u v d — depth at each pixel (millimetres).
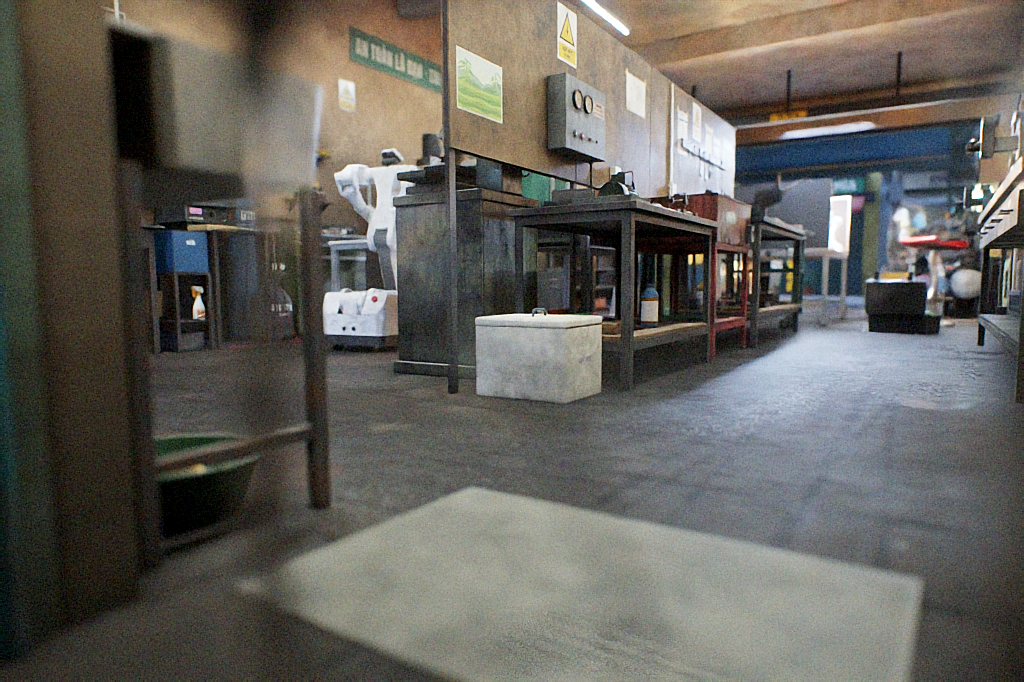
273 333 226
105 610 887
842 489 1399
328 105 6184
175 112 1008
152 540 1014
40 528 817
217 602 916
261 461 228
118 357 886
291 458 1673
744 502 1320
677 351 4214
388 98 6848
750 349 4314
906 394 2569
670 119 4571
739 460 1631
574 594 925
